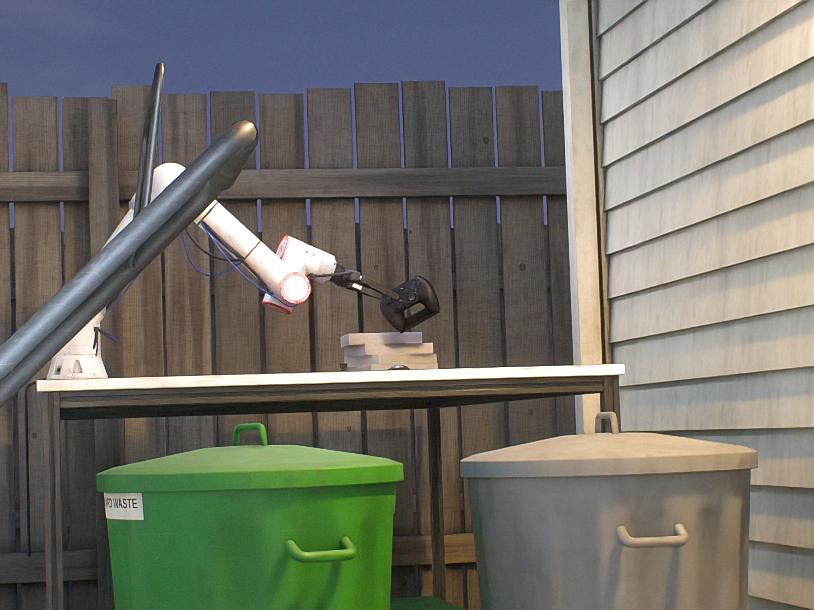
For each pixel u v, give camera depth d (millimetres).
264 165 6055
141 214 1680
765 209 3874
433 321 6111
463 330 6122
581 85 5018
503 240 6165
